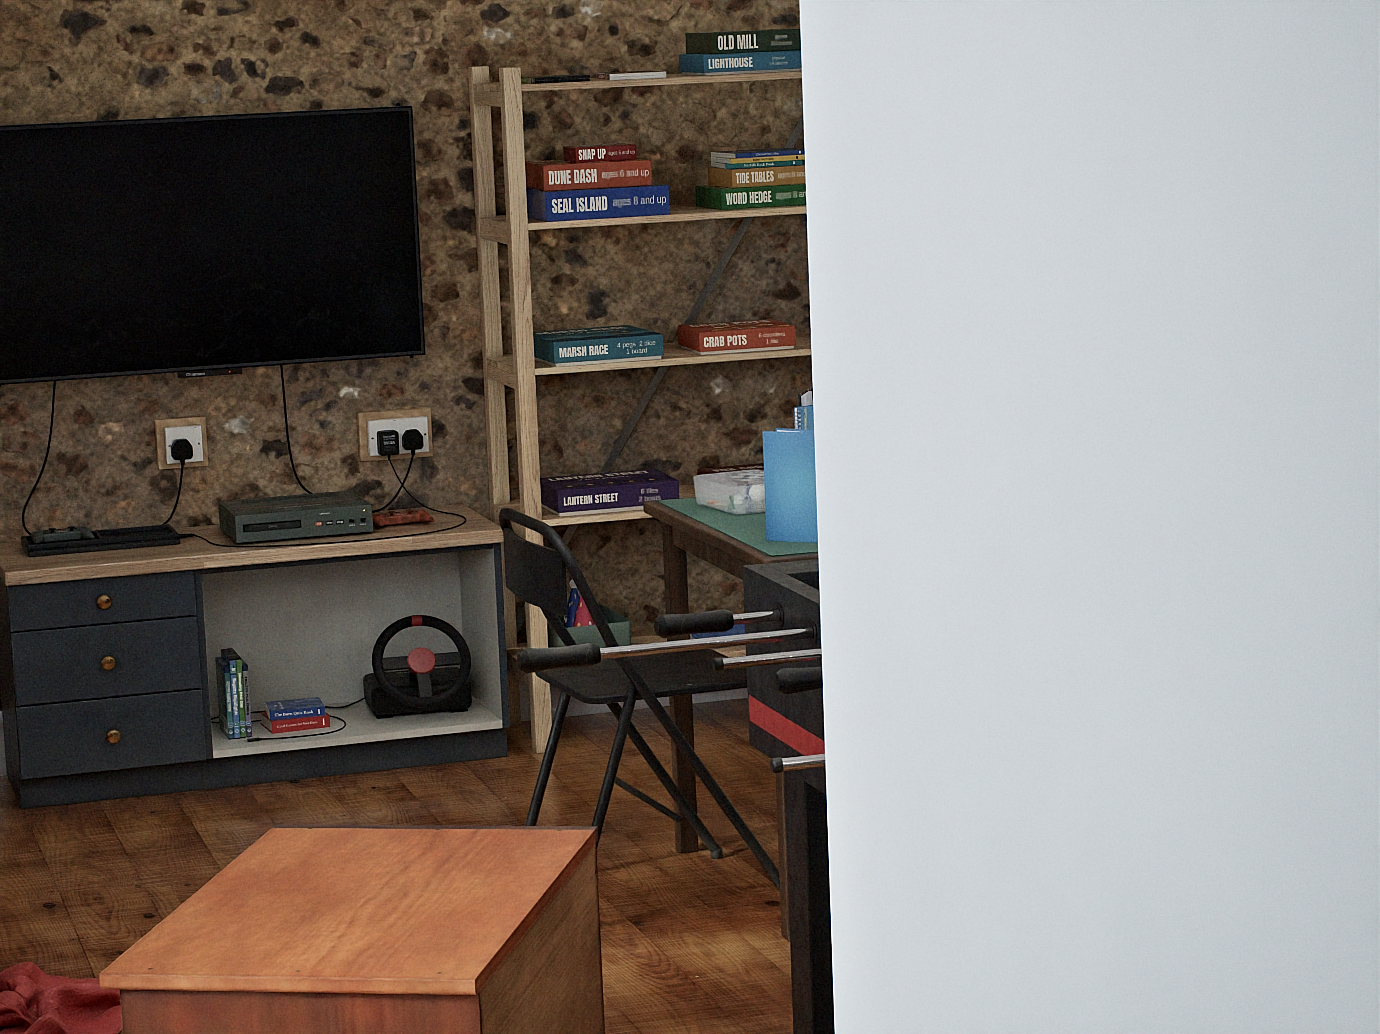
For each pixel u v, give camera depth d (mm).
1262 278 1854
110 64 7592
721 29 8016
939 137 2301
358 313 7700
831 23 2491
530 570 6226
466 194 7886
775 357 7753
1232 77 1868
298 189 7617
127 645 7332
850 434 2529
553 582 6137
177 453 7690
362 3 7747
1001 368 2230
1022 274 2181
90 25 7567
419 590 7928
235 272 7601
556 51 7897
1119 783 2102
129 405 7719
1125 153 2012
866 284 2467
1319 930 1856
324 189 7635
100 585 7295
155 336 7568
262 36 7691
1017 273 2189
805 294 8176
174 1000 3490
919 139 2338
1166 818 2039
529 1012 3656
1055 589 2174
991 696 2298
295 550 7399
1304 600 1839
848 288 2505
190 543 7509
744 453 8188
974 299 2265
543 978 3726
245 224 7592
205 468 7793
